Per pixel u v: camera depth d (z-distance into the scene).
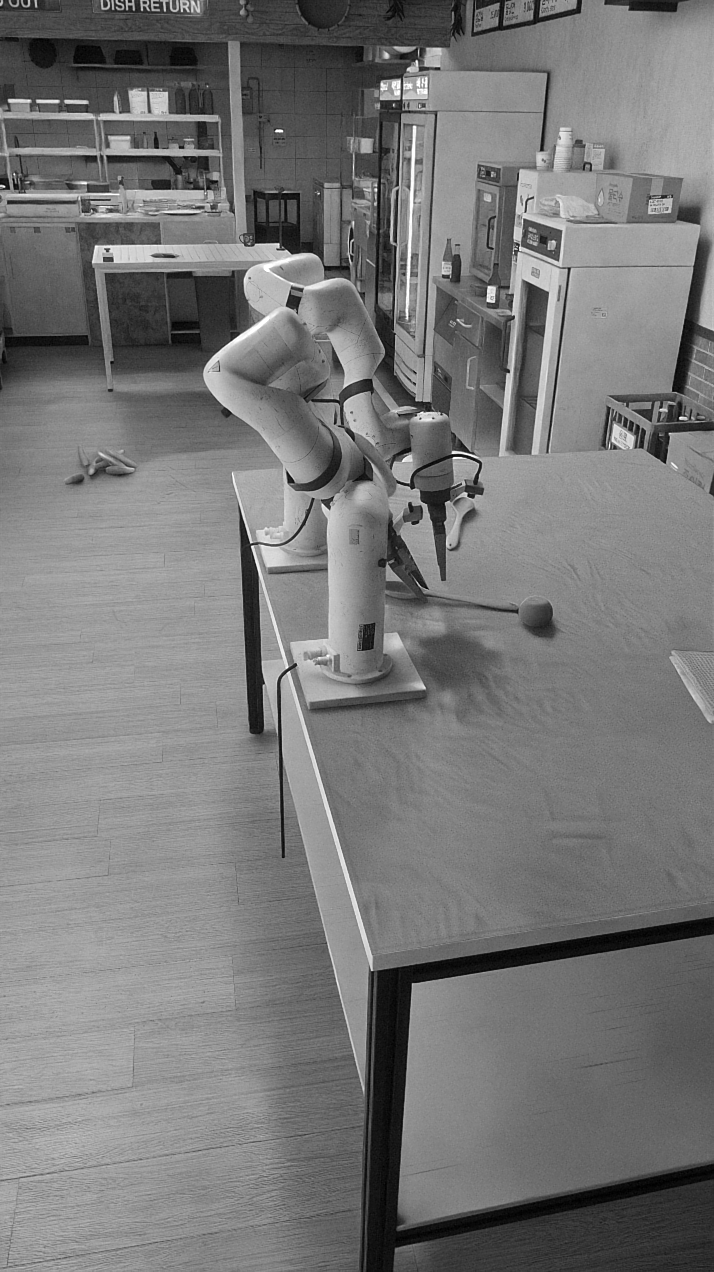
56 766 2.752
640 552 2.117
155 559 4.014
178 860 2.418
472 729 1.504
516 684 1.624
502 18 5.778
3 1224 1.628
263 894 2.317
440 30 6.884
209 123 11.824
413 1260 1.586
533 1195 1.451
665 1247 1.609
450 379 5.333
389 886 1.198
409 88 5.462
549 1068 1.644
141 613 3.587
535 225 3.846
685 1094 1.604
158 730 2.918
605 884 1.207
